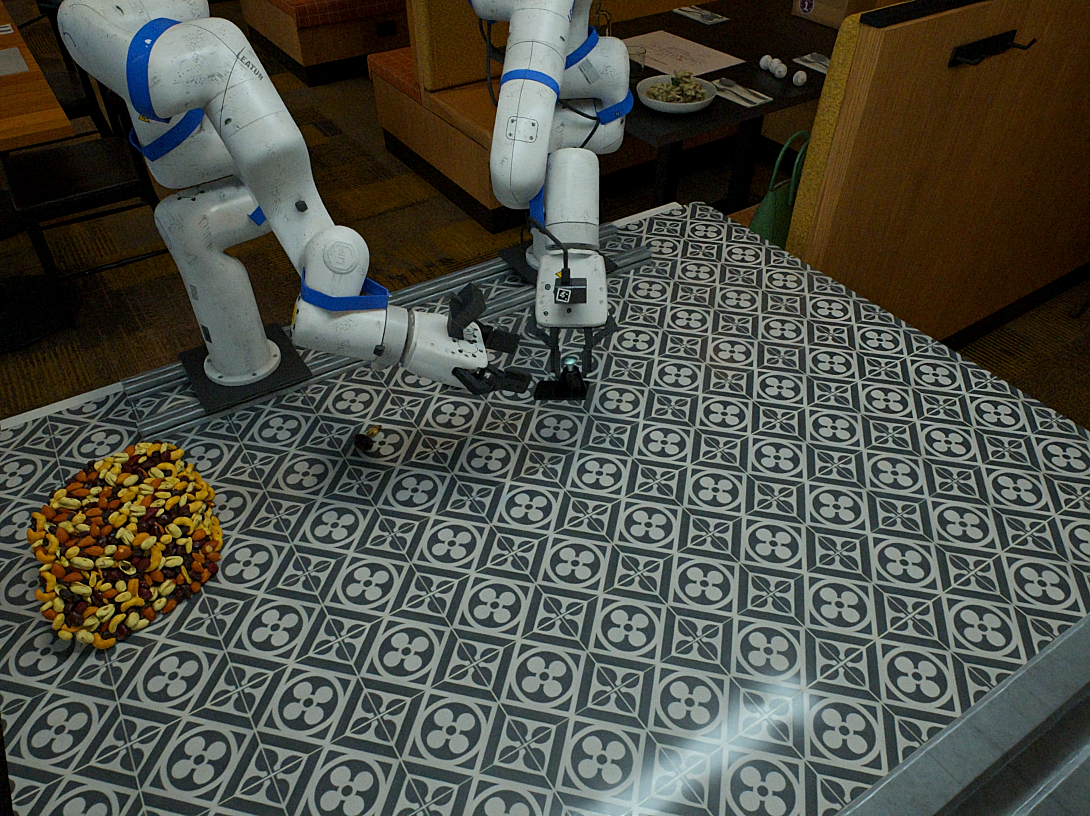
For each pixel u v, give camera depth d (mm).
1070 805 207
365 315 959
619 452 1236
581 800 844
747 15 2962
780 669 958
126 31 836
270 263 3068
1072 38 1882
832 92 1631
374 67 3557
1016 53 1783
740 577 1059
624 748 886
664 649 979
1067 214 2469
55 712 921
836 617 1012
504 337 1095
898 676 950
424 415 1303
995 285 2470
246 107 883
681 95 2253
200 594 1042
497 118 1020
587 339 1093
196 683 947
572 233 1066
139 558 989
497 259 1610
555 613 1018
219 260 1179
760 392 1342
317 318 935
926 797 208
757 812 834
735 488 1179
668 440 1256
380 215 3353
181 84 846
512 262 1589
